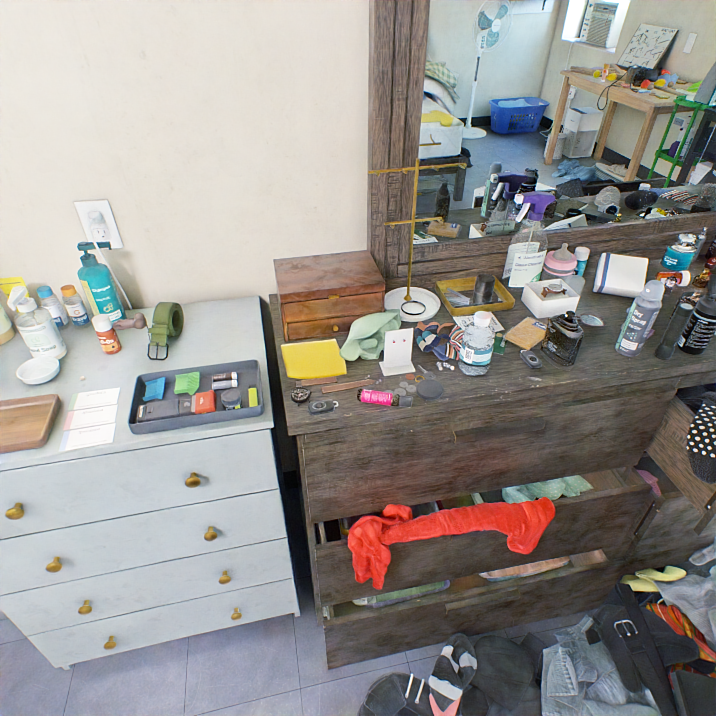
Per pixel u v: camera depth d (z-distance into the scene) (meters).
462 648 1.354
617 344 1.142
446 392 1.043
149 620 1.340
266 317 1.409
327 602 1.265
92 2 0.928
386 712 1.283
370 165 1.140
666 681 1.224
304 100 1.091
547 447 1.160
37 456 0.920
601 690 1.276
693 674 1.214
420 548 1.197
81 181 1.102
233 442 0.999
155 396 1.020
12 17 0.921
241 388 1.052
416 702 1.309
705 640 1.371
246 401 1.022
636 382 1.107
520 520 1.144
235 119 1.087
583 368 1.101
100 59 0.979
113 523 1.073
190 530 1.143
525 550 1.200
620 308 1.282
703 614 1.394
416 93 1.072
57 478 0.961
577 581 1.383
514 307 1.290
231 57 1.018
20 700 1.387
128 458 0.967
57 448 0.934
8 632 1.520
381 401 1.002
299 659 1.448
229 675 1.420
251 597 1.379
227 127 1.093
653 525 1.286
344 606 1.492
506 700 1.290
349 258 1.228
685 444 1.154
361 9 1.014
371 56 1.012
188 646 1.478
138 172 1.113
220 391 1.046
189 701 1.374
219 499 1.101
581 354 1.139
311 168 1.182
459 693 1.281
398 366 1.102
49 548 1.080
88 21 0.943
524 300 1.300
